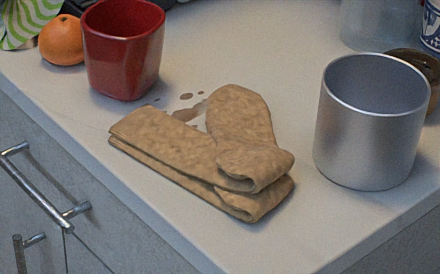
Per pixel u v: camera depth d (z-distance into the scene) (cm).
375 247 78.2
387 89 83.9
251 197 75.7
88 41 85.1
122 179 80.2
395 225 78.7
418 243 85.1
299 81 93.7
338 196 79.6
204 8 104.8
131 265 91.0
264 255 73.5
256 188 74.8
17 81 91.4
